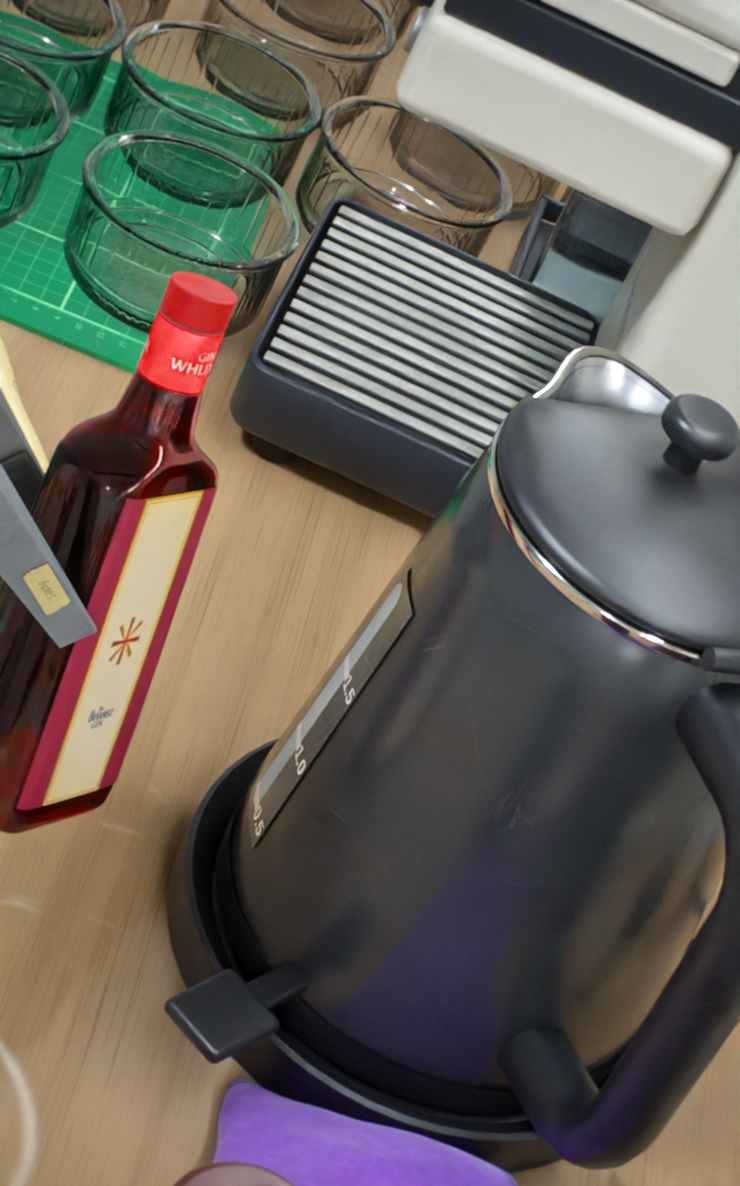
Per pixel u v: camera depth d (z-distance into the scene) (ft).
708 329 3.127
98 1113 2.537
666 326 3.145
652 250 3.463
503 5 2.948
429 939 2.499
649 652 2.288
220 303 2.316
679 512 2.370
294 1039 2.643
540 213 3.929
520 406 2.437
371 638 2.522
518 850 2.421
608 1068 2.712
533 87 2.988
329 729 2.555
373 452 3.357
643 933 2.518
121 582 2.386
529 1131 2.634
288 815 2.603
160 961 2.718
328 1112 2.570
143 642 2.472
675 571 2.309
